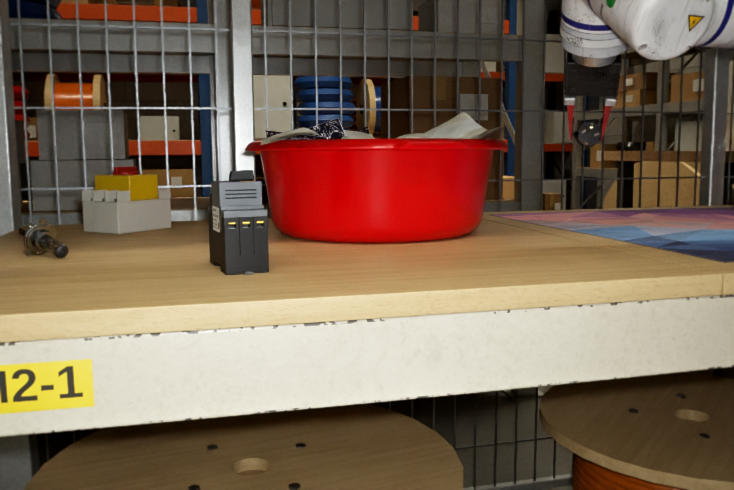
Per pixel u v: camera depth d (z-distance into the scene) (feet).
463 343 2.130
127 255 2.846
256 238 2.393
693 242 3.105
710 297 2.333
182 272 2.432
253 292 2.076
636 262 2.579
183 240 3.323
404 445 3.512
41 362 1.838
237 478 3.163
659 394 4.207
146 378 1.911
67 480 3.143
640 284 2.255
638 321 2.273
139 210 3.691
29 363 1.831
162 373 1.920
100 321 1.861
